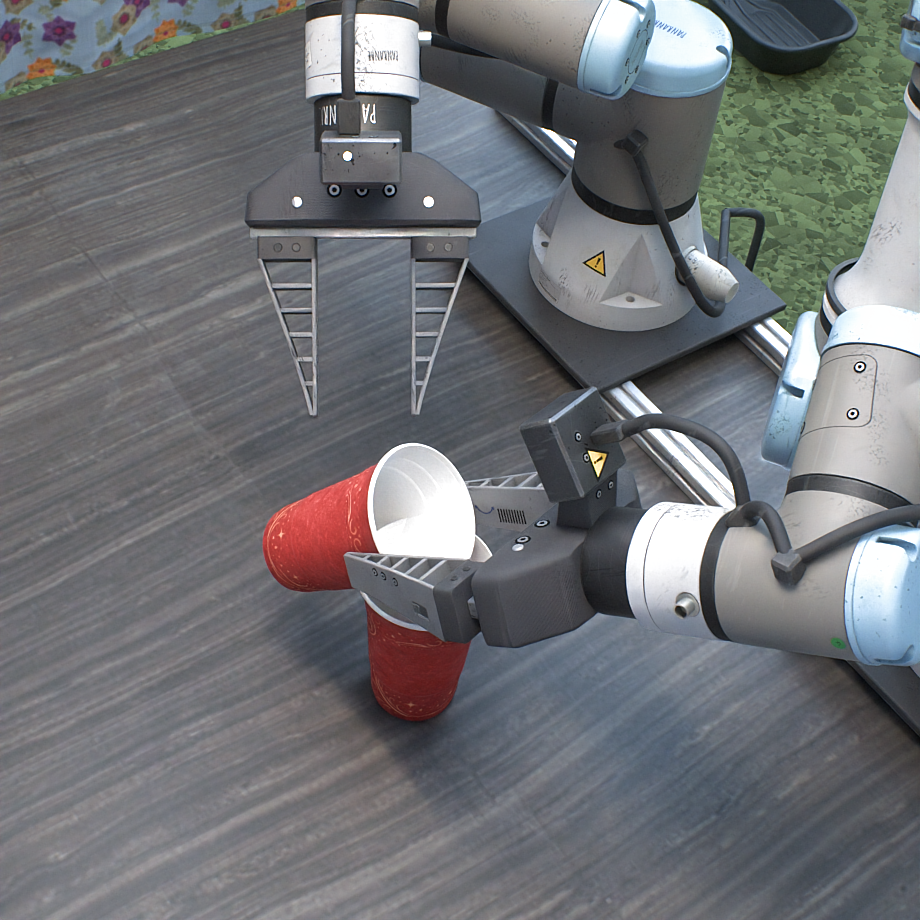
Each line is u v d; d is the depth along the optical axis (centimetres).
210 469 118.0
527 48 103.1
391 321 129.2
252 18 152.1
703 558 83.5
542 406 125.0
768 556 81.5
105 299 127.8
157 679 106.5
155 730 104.1
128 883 97.4
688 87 114.5
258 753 103.8
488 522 100.2
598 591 87.9
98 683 105.9
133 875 97.8
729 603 82.6
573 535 88.6
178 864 98.5
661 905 99.8
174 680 106.6
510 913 98.5
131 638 108.3
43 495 115.1
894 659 79.0
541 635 88.1
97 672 106.4
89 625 108.6
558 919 98.6
